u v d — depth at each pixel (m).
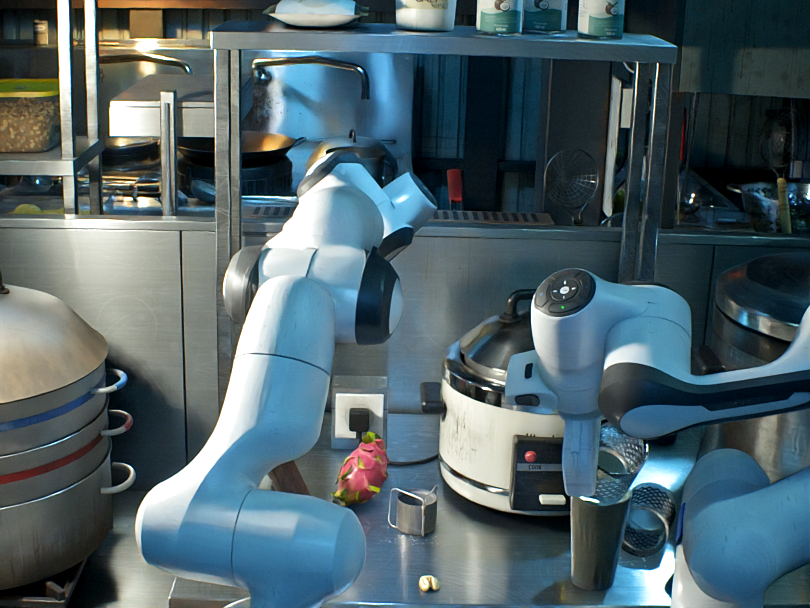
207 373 2.393
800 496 1.336
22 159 2.311
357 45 1.968
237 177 2.211
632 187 2.231
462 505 2.044
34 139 2.360
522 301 2.360
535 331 1.393
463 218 2.375
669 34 2.290
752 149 5.329
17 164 2.306
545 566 1.856
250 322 1.391
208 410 2.417
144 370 2.389
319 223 1.529
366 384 2.221
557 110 2.726
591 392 1.441
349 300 1.468
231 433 1.337
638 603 1.757
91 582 2.108
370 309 1.466
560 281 1.376
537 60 5.192
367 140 4.832
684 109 2.485
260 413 1.336
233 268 1.494
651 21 2.445
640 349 1.332
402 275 2.339
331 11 1.970
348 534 1.297
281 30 1.985
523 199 5.385
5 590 2.045
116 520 2.332
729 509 1.331
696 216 4.000
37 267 2.319
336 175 1.696
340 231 1.531
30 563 1.904
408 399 2.418
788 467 1.887
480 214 2.412
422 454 2.235
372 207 1.610
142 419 2.421
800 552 1.330
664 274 2.349
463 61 5.200
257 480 1.387
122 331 2.363
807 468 1.363
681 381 1.309
